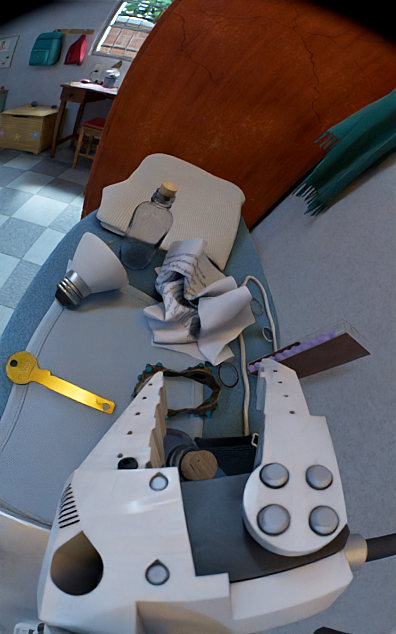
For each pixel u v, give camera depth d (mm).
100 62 578
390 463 167
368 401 220
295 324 382
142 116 337
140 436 69
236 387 251
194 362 232
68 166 1282
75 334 183
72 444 157
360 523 167
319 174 319
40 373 158
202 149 420
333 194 314
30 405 150
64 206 1165
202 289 222
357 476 199
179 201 288
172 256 216
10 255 924
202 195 325
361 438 213
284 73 169
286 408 71
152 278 241
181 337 212
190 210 286
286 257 456
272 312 330
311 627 127
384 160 192
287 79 182
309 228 400
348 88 137
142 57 170
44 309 176
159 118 343
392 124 128
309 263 382
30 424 146
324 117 244
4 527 103
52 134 1109
